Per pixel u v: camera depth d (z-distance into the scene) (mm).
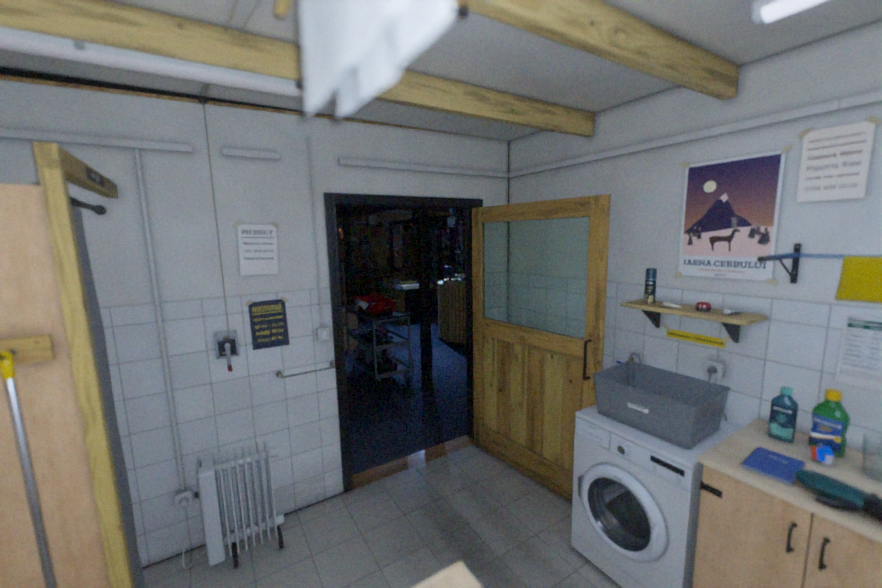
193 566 2168
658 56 1477
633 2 1299
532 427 2821
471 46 1577
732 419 1994
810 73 1623
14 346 1105
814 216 1656
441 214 8817
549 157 2852
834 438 1554
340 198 2503
